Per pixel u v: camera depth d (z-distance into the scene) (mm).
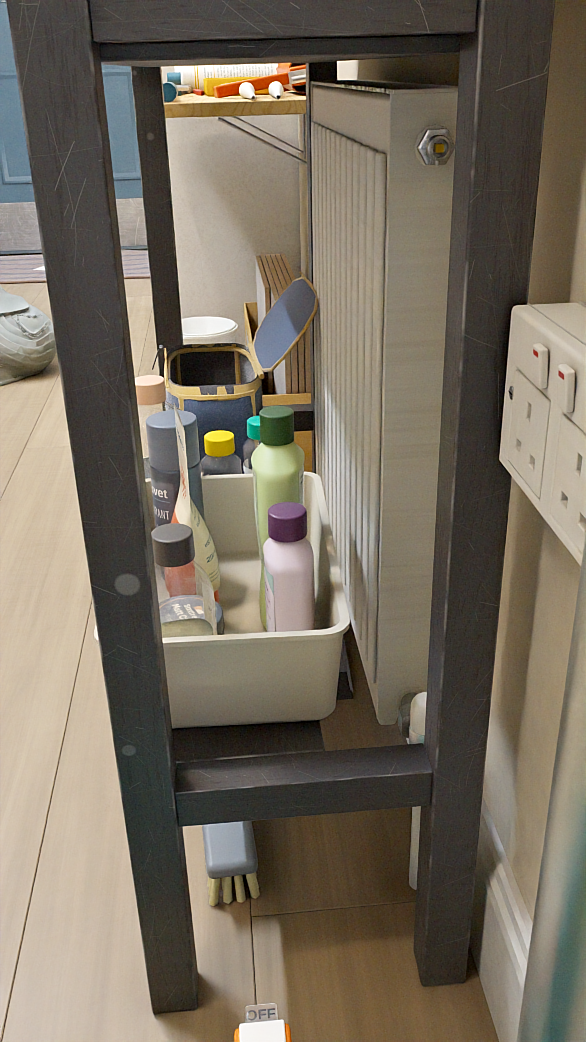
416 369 643
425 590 726
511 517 606
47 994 708
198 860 825
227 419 1000
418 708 700
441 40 443
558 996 316
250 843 774
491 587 545
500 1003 655
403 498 687
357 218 706
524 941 607
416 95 563
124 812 598
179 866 624
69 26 395
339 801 617
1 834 859
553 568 533
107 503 498
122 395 471
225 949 740
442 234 602
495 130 430
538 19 411
